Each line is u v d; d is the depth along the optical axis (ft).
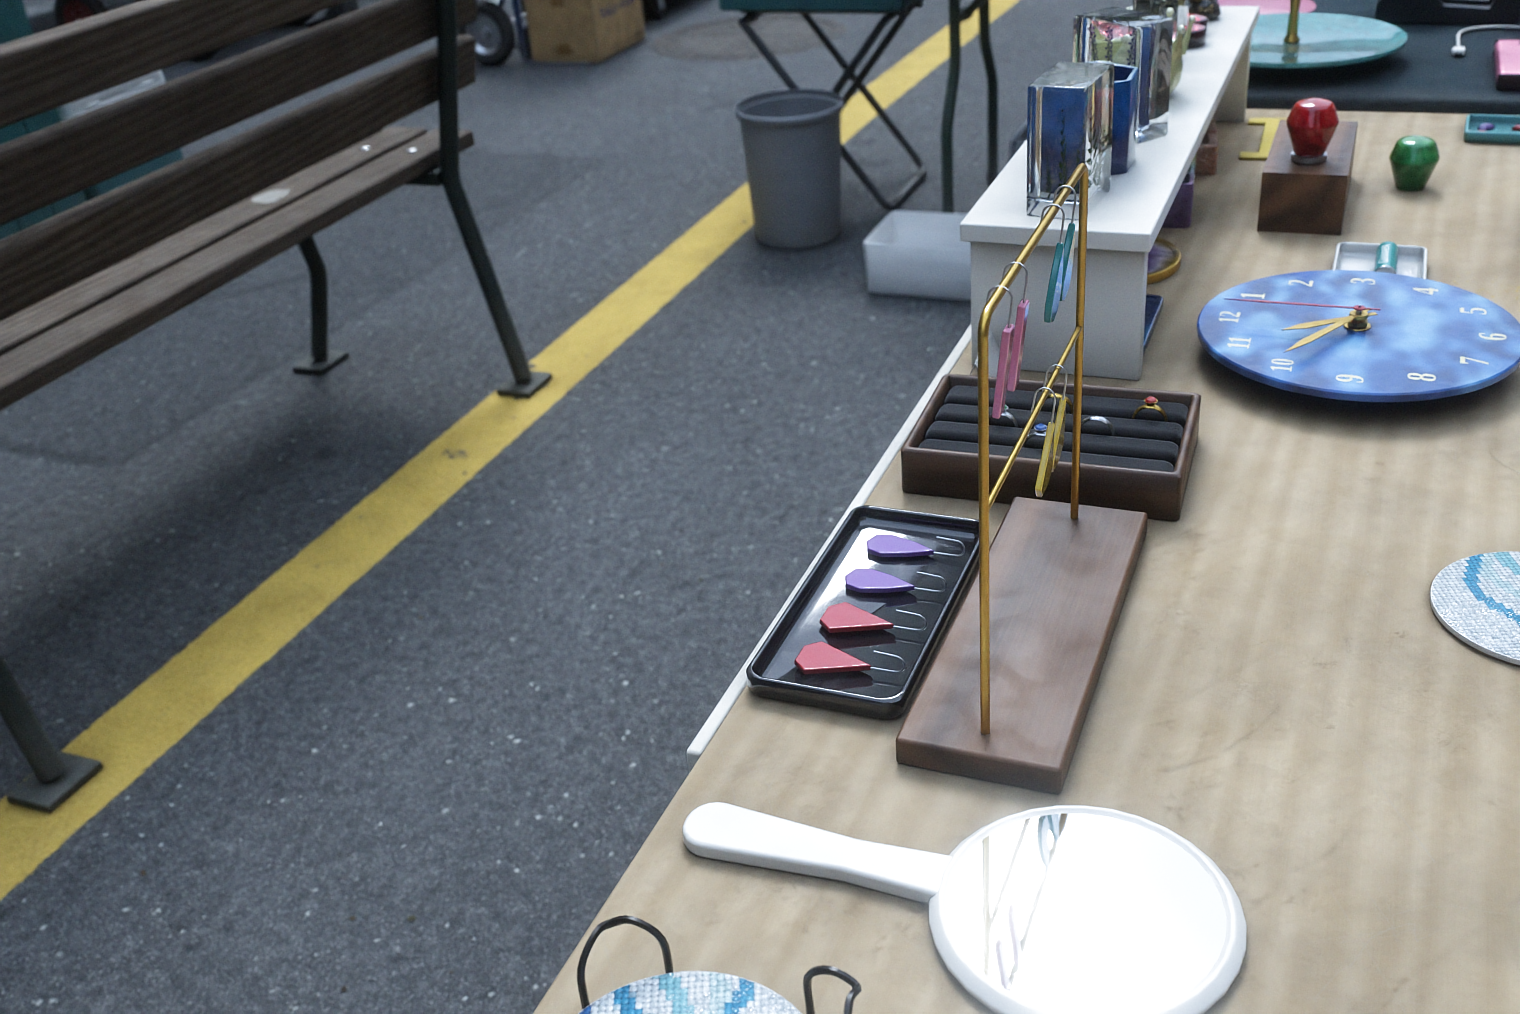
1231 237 3.650
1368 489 2.561
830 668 2.199
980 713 1.992
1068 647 2.157
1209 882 1.764
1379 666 2.133
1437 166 3.982
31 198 5.773
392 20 7.660
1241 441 2.746
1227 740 2.020
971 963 1.682
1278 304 3.098
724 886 1.856
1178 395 2.737
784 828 1.901
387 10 7.590
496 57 16.567
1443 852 1.808
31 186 5.754
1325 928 1.719
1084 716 2.063
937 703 2.068
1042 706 2.043
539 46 16.524
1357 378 2.773
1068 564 2.348
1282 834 1.856
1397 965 1.664
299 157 7.291
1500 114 4.452
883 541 2.496
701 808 1.947
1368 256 3.446
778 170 10.458
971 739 1.994
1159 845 1.824
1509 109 4.436
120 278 6.977
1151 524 2.519
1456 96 4.509
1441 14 5.254
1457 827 1.842
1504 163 3.959
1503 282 3.280
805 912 1.806
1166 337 3.171
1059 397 2.732
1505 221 3.596
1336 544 2.419
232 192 6.897
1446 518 2.461
